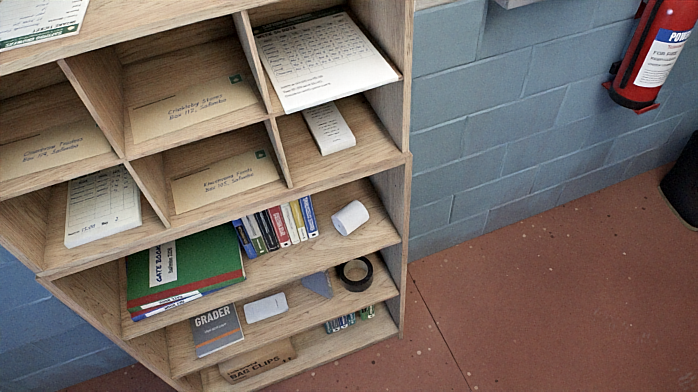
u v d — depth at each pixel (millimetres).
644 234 1998
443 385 1645
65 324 1430
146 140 730
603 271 1896
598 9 1271
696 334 1687
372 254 1558
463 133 1469
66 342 1502
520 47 1270
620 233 2011
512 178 1785
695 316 1734
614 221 2056
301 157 961
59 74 854
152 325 1094
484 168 1657
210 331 1396
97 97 660
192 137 729
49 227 883
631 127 1842
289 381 1693
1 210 744
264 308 1436
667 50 1265
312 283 1434
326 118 1004
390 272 1502
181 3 599
